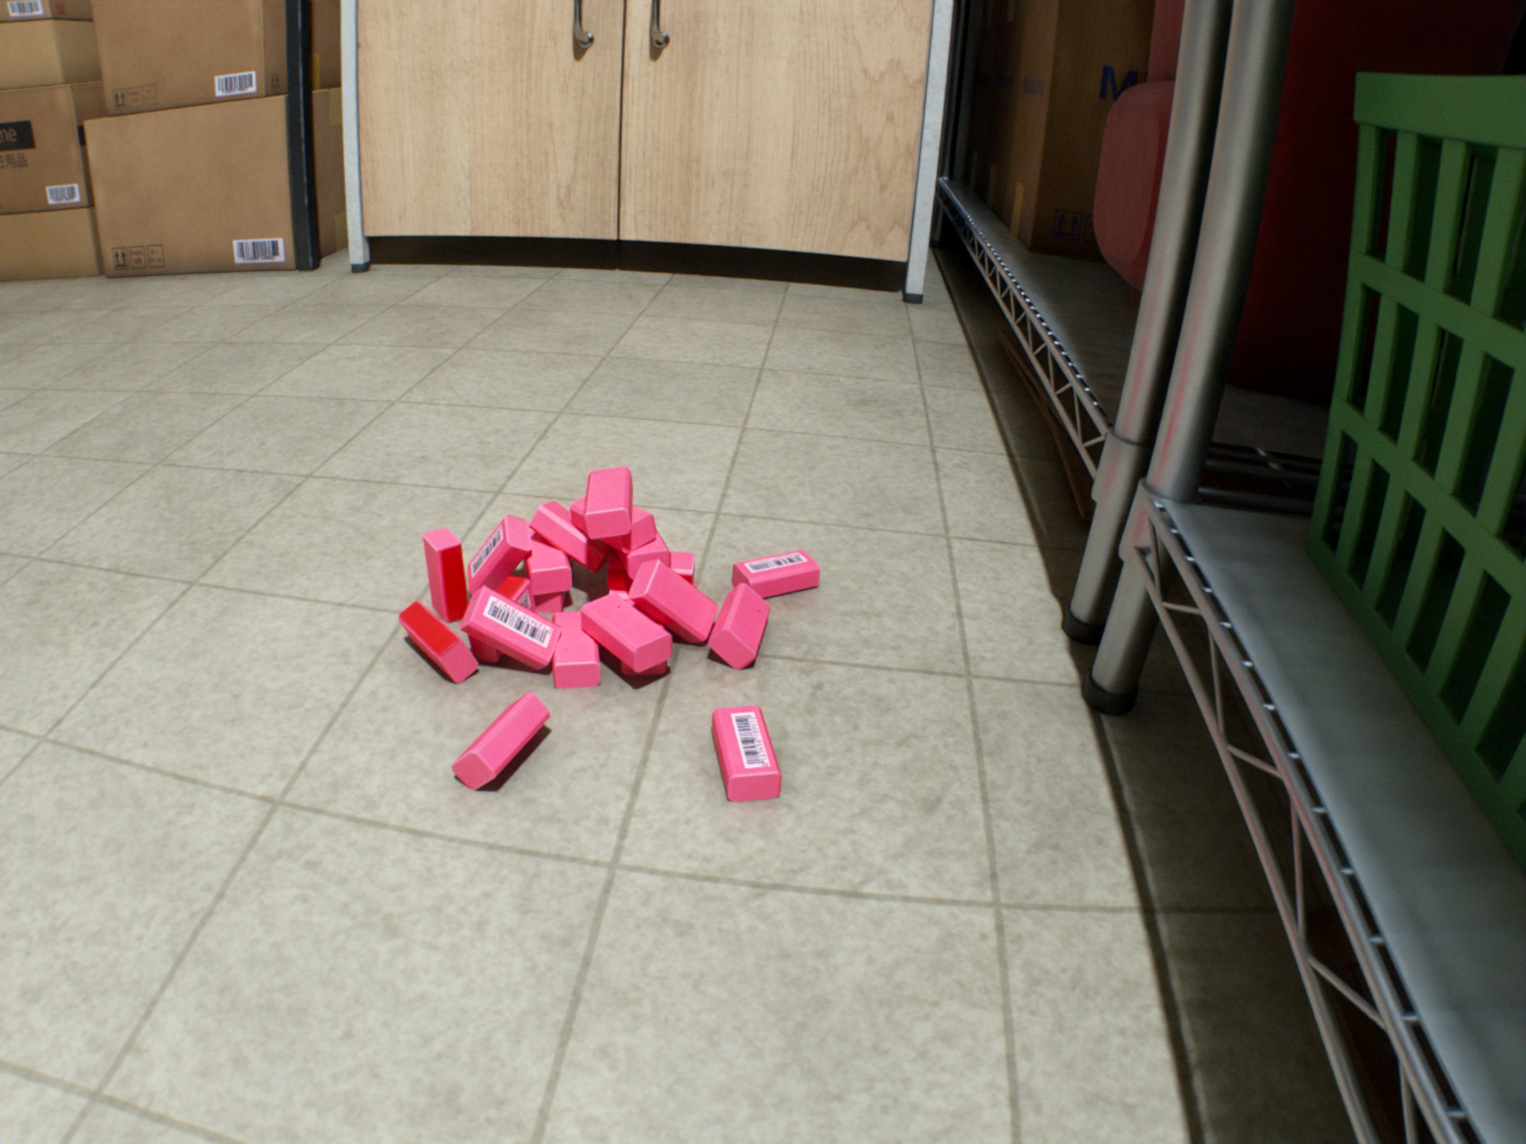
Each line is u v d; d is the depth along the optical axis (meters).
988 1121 0.262
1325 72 0.425
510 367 0.849
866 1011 0.301
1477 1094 0.239
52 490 0.596
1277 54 0.291
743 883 0.350
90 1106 0.228
